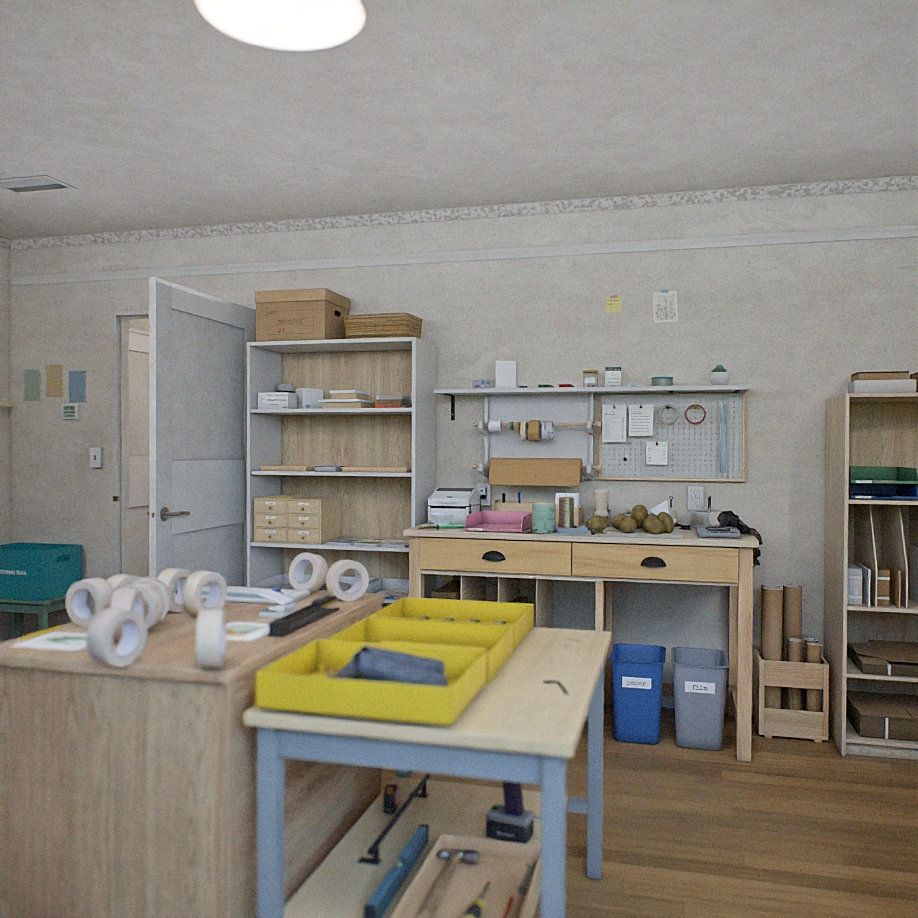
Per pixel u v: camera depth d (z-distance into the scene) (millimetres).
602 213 4062
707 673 3426
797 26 2383
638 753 3405
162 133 3221
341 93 2849
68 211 4301
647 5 2273
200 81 2760
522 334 4170
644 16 2331
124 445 4832
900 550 3431
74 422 4844
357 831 2193
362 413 4217
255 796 1825
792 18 2338
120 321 4804
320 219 4389
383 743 1649
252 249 4542
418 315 4306
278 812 1713
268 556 4361
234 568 4346
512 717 1670
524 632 2355
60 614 4884
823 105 2930
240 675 1758
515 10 2302
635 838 2664
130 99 2906
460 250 4246
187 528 3906
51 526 4893
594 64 2625
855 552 3750
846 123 3091
